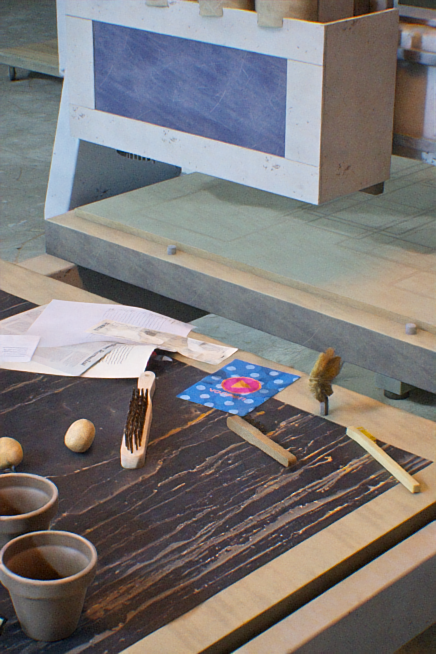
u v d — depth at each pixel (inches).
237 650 65.19
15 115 289.47
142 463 79.60
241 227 117.77
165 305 130.73
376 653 71.37
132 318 99.62
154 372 91.36
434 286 105.60
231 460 80.47
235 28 98.66
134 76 107.25
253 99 99.61
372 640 70.68
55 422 84.73
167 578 69.30
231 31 99.00
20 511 71.19
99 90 115.00
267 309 106.30
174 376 90.81
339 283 106.06
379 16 97.42
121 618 66.18
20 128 280.17
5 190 242.84
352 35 95.77
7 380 90.12
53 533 65.84
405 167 134.08
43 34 365.33
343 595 69.36
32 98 302.71
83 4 108.62
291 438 83.00
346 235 116.04
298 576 69.62
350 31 95.48
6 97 303.40
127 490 77.25
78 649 63.94
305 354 180.14
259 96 99.30
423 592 73.30
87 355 92.15
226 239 115.00
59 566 66.05
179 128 112.76
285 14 95.40
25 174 251.54
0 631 62.93
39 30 370.08
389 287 105.36
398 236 115.91
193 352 94.35
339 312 102.65
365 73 98.05
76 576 62.48
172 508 75.50
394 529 74.02
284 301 104.83
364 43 97.01
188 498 76.49
